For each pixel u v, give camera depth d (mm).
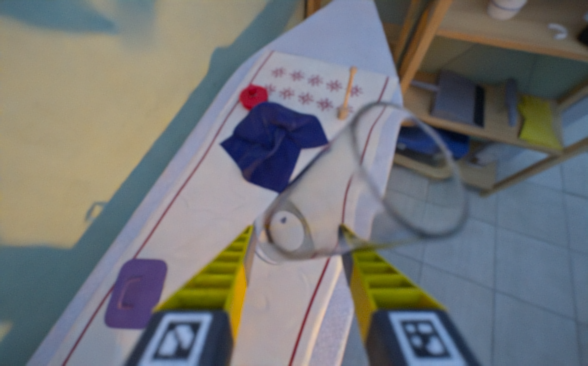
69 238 351
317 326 281
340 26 541
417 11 864
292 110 422
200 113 541
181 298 98
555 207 1191
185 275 316
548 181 1254
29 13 239
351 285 120
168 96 439
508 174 1285
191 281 103
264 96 432
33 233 305
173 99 452
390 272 113
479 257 1107
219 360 78
